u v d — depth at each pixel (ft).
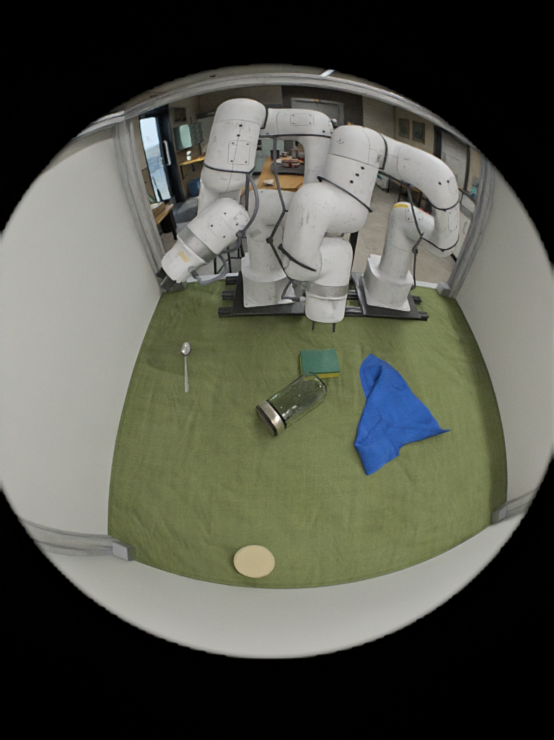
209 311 2.145
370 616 0.425
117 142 0.886
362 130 0.637
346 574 0.987
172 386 1.756
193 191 11.337
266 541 1.165
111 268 1.444
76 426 1.105
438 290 2.206
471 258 1.677
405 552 1.002
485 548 0.517
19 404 0.639
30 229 0.542
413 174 0.751
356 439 1.439
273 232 1.373
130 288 1.748
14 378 0.616
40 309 0.803
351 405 1.616
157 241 1.902
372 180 0.850
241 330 2.006
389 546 1.056
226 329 2.020
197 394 1.714
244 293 2.095
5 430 0.489
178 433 1.559
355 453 1.436
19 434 0.599
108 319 1.488
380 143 0.679
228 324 2.048
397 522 1.143
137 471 1.402
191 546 1.135
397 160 0.762
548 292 0.630
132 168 1.167
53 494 0.735
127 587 0.549
